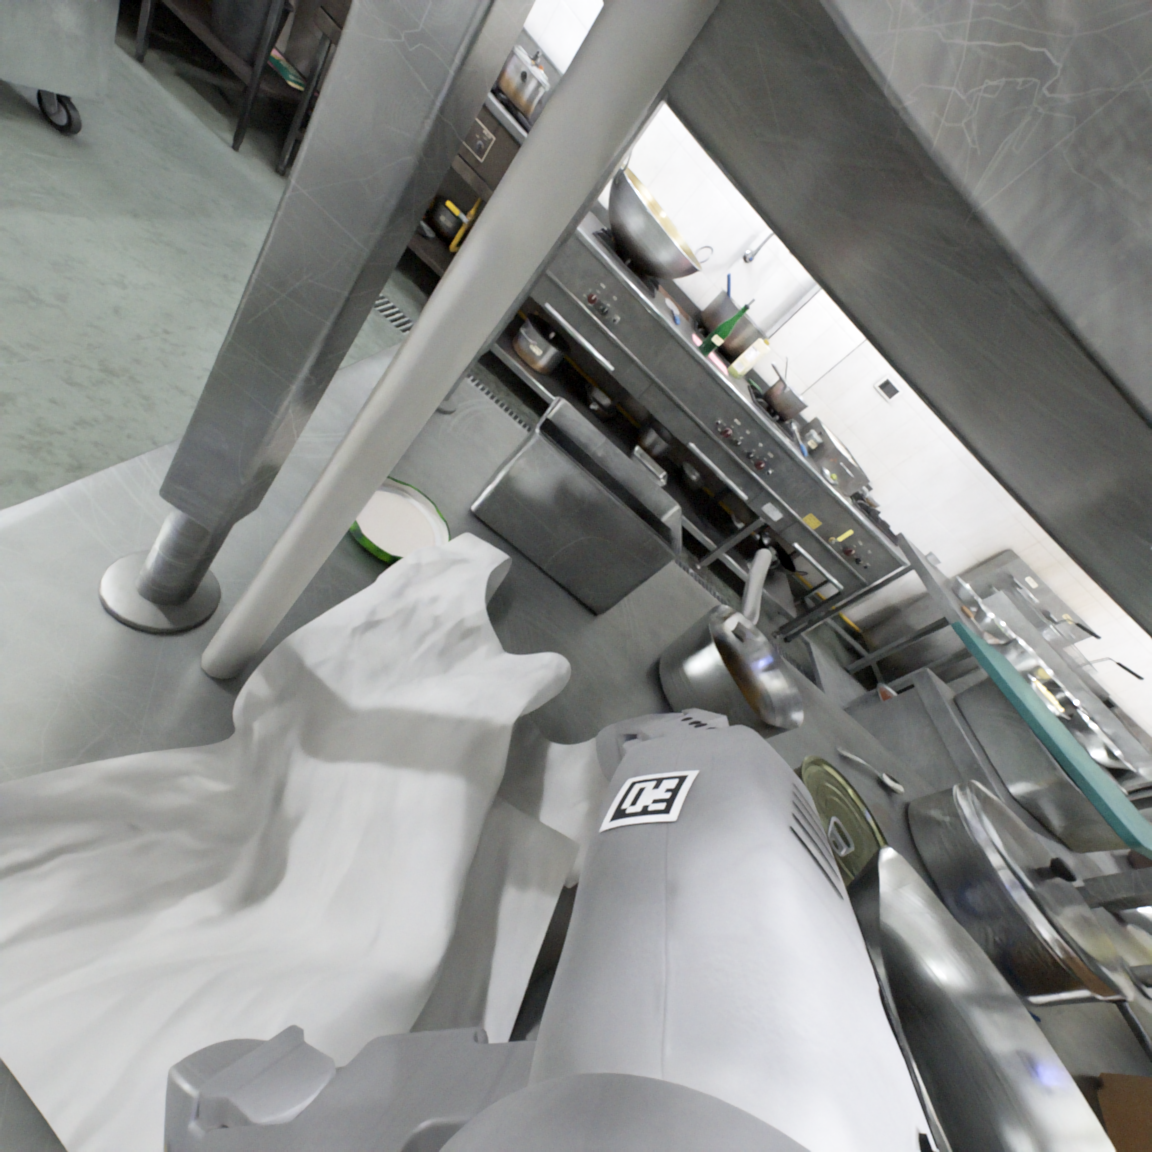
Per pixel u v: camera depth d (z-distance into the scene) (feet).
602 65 0.417
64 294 4.693
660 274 8.524
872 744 2.648
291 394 0.642
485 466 1.852
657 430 10.897
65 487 0.931
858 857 1.395
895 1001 0.743
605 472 1.718
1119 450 0.577
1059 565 11.757
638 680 1.682
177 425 4.599
